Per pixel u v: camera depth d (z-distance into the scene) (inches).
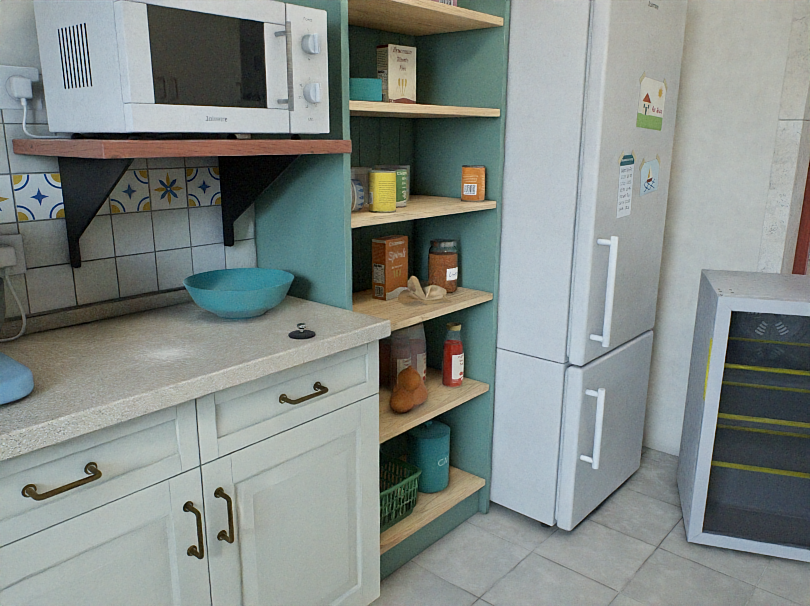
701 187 100.91
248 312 60.12
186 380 46.08
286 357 52.48
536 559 84.03
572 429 83.70
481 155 83.14
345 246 64.11
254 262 73.39
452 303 80.36
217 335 56.37
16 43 52.69
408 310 77.04
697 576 80.92
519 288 84.98
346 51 60.05
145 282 64.08
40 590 42.38
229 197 67.67
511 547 86.45
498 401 90.59
